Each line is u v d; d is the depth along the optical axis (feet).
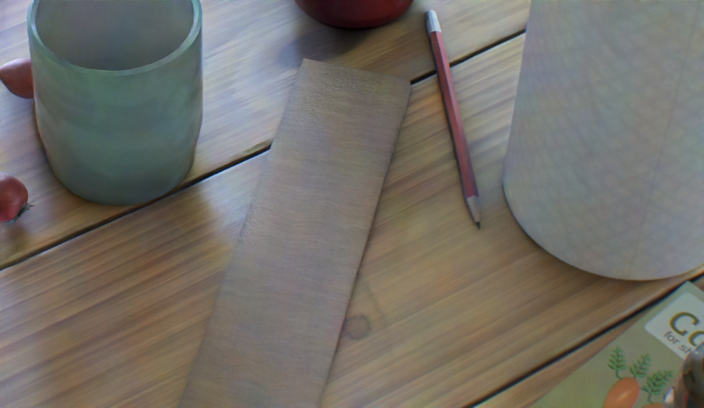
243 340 2.592
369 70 3.033
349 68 3.018
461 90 2.990
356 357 2.579
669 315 2.608
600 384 2.515
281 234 2.744
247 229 2.753
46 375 2.569
